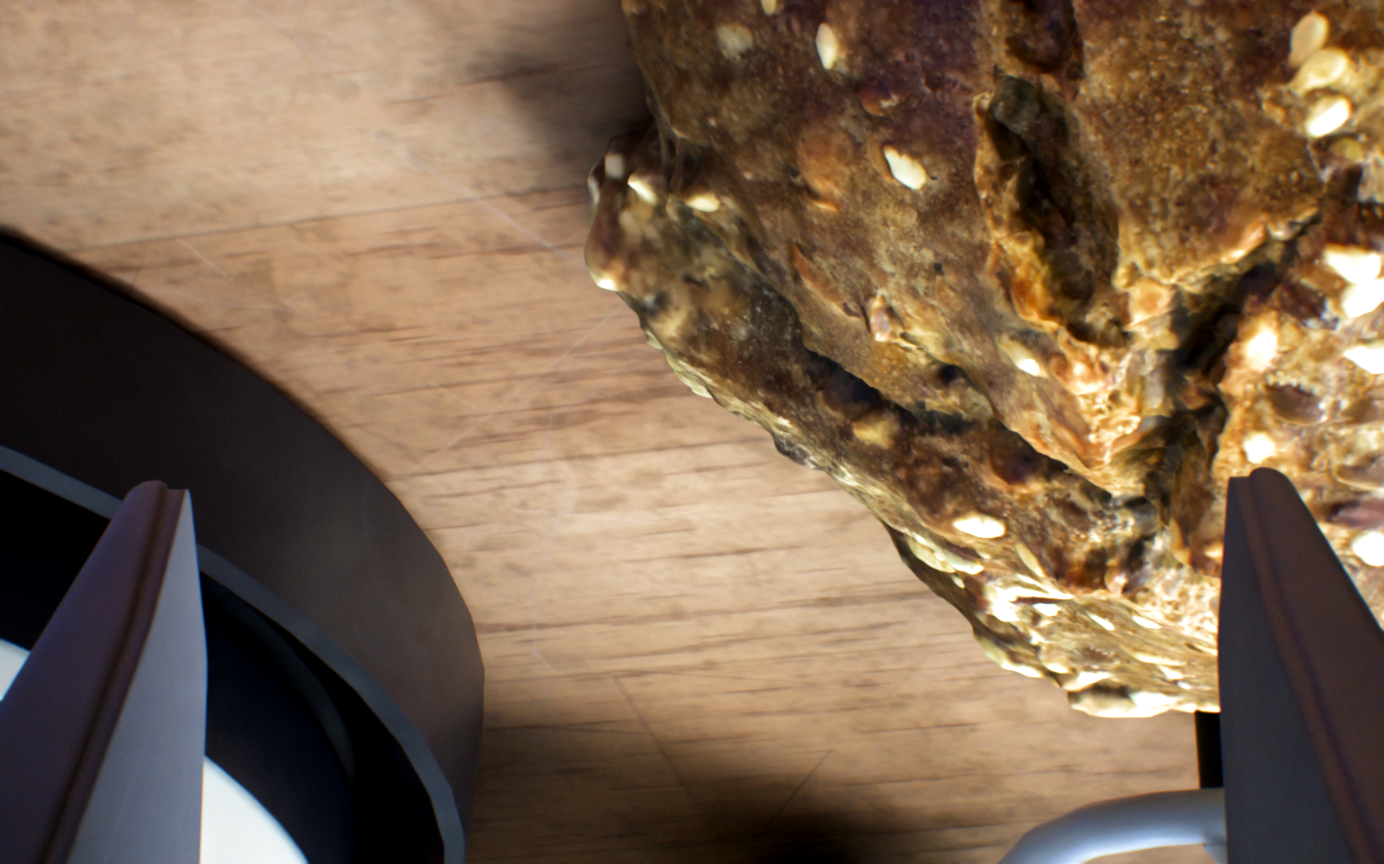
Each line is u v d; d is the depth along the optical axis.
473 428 0.333
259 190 0.302
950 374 0.266
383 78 0.288
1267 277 0.242
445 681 0.349
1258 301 0.242
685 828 0.403
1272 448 0.249
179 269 0.314
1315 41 0.232
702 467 0.336
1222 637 0.182
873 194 0.253
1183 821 0.340
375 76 0.288
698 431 0.330
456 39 0.283
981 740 0.379
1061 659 0.305
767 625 0.361
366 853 0.377
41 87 0.292
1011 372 0.256
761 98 0.256
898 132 0.248
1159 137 0.240
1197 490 0.256
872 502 0.285
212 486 0.315
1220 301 0.245
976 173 0.245
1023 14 0.244
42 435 0.303
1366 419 0.247
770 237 0.266
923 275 0.255
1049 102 0.244
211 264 0.313
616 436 0.332
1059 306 0.248
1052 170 0.247
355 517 0.333
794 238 0.264
